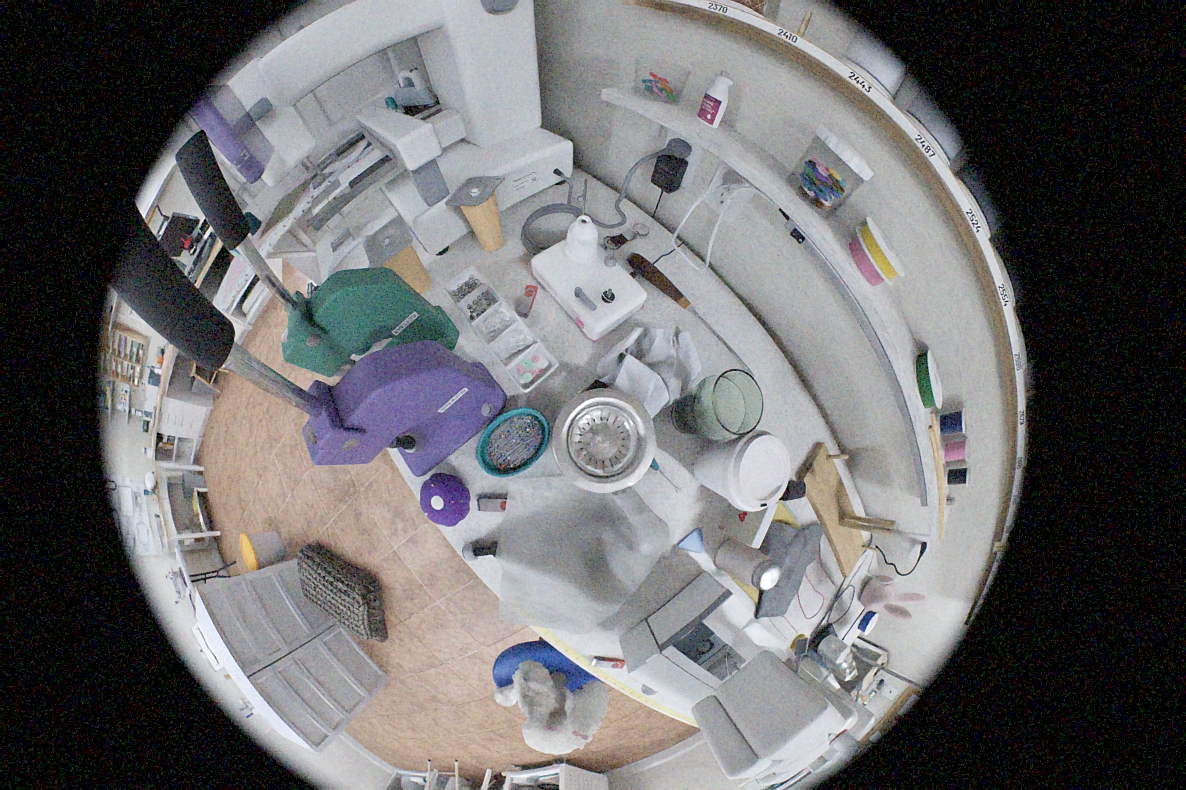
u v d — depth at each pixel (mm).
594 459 305
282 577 707
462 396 285
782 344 402
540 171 381
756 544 236
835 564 287
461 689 789
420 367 198
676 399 339
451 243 403
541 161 360
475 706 754
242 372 68
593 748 641
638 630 274
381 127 191
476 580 962
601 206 438
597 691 391
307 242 721
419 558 976
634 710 749
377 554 969
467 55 158
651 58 171
